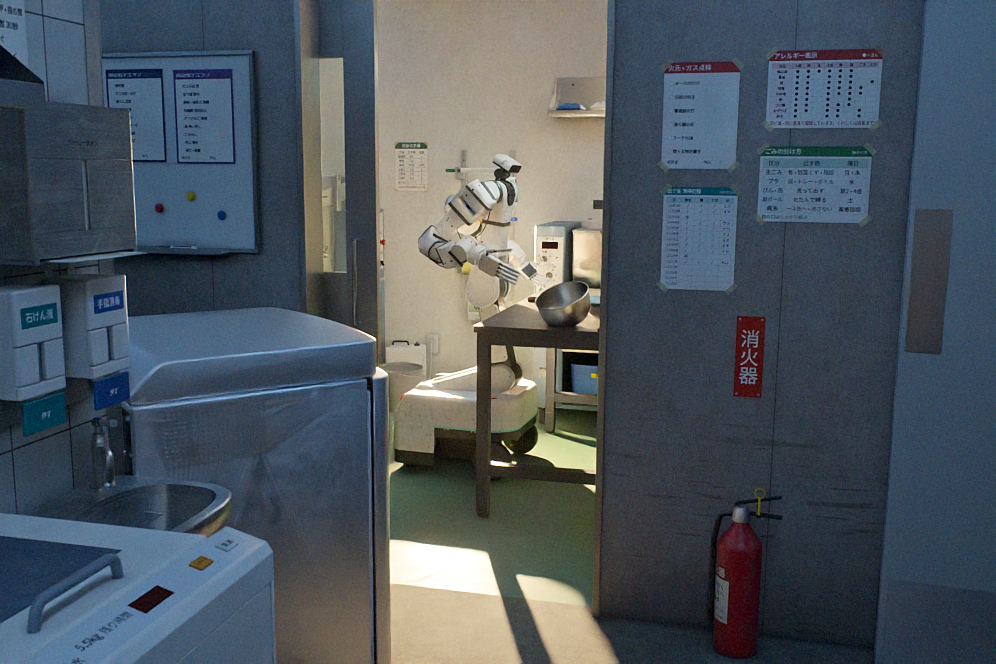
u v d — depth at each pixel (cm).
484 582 329.9
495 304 445.7
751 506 288.4
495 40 569.5
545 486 432.0
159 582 119.4
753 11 266.7
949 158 248.7
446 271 599.3
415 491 423.7
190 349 224.3
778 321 278.1
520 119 573.2
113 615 110.5
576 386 535.0
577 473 379.6
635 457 294.8
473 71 575.6
